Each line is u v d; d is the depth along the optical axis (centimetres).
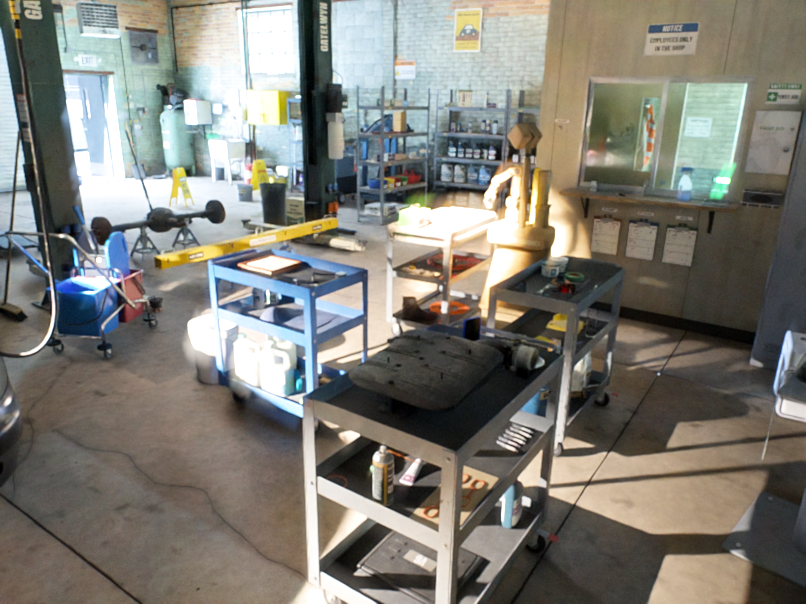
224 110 1257.1
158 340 446.9
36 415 340.2
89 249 434.4
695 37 432.6
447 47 941.1
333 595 212.3
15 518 258.0
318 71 690.8
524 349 202.4
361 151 1085.2
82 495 273.6
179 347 435.3
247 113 1212.4
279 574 230.8
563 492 282.6
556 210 523.4
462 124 959.7
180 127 1275.7
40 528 252.5
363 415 188.0
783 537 254.3
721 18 421.3
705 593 226.0
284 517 262.0
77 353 421.8
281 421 339.2
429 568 214.5
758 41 412.7
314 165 732.1
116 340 445.3
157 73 1287.2
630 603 220.7
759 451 319.4
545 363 226.8
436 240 420.2
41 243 498.4
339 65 1064.9
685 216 466.5
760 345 418.4
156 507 266.7
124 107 1241.7
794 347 372.1
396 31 984.2
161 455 305.0
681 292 482.3
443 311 428.7
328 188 736.3
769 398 377.6
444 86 960.8
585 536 254.3
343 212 957.4
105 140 1262.2
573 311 279.1
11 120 1069.9
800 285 396.0
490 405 195.7
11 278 586.8
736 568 238.5
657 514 268.9
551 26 486.9
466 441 174.8
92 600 217.2
